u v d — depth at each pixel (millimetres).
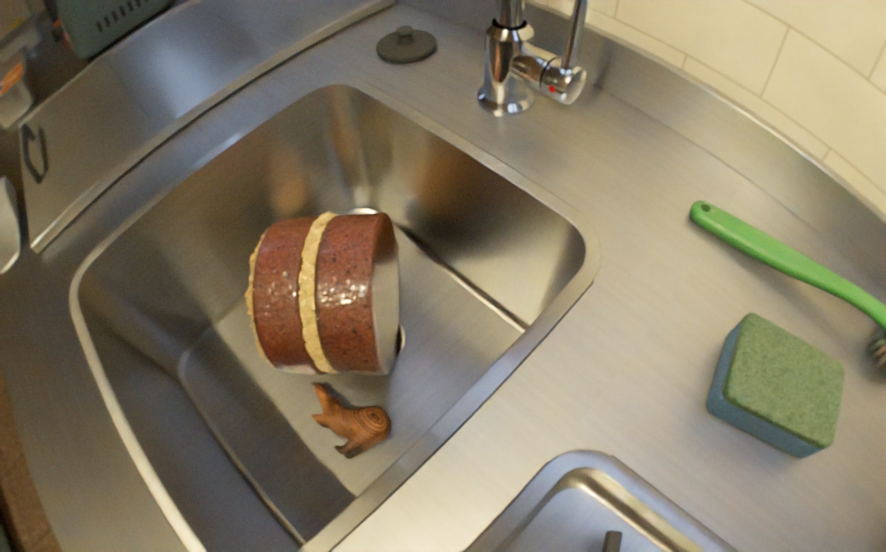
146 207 368
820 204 318
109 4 530
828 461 233
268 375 482
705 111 361
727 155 371
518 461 255
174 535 224
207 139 414
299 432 448
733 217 325
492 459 256
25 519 898
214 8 599
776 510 222
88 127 434
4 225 375
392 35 482
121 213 368
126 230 357
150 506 233
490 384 279
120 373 313
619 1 359
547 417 269
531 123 404
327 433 448
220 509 296
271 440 443
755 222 343
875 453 228
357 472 427
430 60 463
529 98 412
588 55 416
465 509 241
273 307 372
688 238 335
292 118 444
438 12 516
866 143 258
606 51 397
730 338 275
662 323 298
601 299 310
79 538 211
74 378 279
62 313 311
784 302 302
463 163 397
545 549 251
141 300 409
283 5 570
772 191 354
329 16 535
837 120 270
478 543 229
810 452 224
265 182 465
